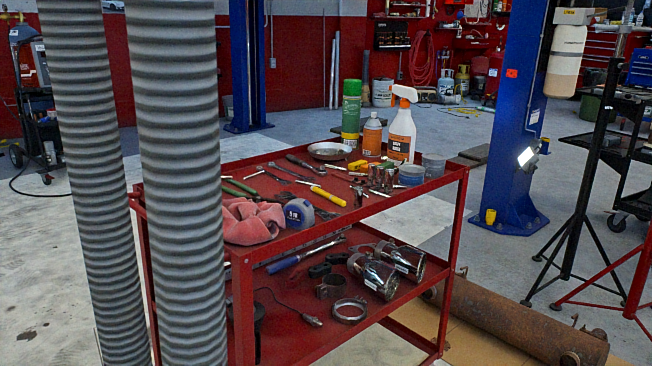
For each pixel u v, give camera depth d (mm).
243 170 1463
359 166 1502
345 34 6180
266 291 1467
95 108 749
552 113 6469
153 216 541
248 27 4872
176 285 567
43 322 2081
